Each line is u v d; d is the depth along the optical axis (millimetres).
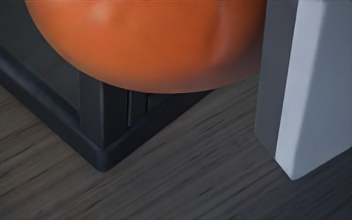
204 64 92
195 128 296
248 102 304
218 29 87
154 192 280
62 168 283
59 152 287
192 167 286
